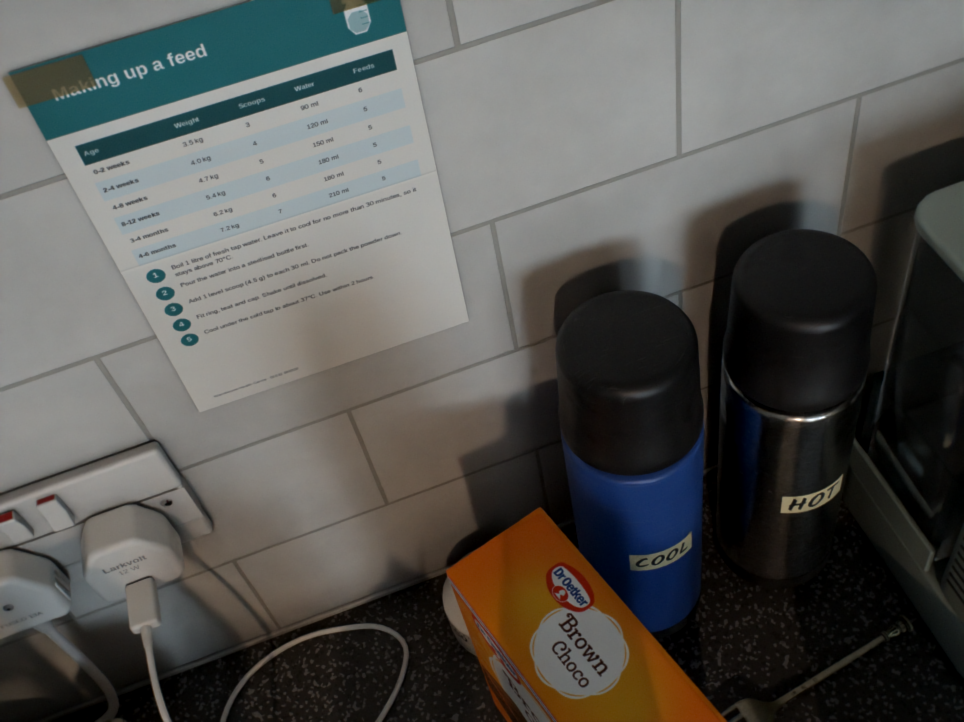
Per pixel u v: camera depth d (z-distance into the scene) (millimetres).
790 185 572
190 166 442
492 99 468
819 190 582
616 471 534
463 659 698
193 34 401
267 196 465
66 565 591
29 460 535
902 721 633
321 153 458
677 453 531
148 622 557
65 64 393
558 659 500
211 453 576
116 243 457
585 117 493
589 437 525
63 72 395
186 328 505
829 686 652
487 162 493
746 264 527
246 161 449
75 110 408
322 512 647
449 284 540
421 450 635
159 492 571
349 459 619
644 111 502
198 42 404
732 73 502
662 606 649
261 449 587
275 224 478
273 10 405
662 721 474
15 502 541
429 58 443
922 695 640
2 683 667
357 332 544
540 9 444
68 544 578
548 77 470
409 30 431
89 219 446
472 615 541
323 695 696
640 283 590
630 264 576
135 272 472
